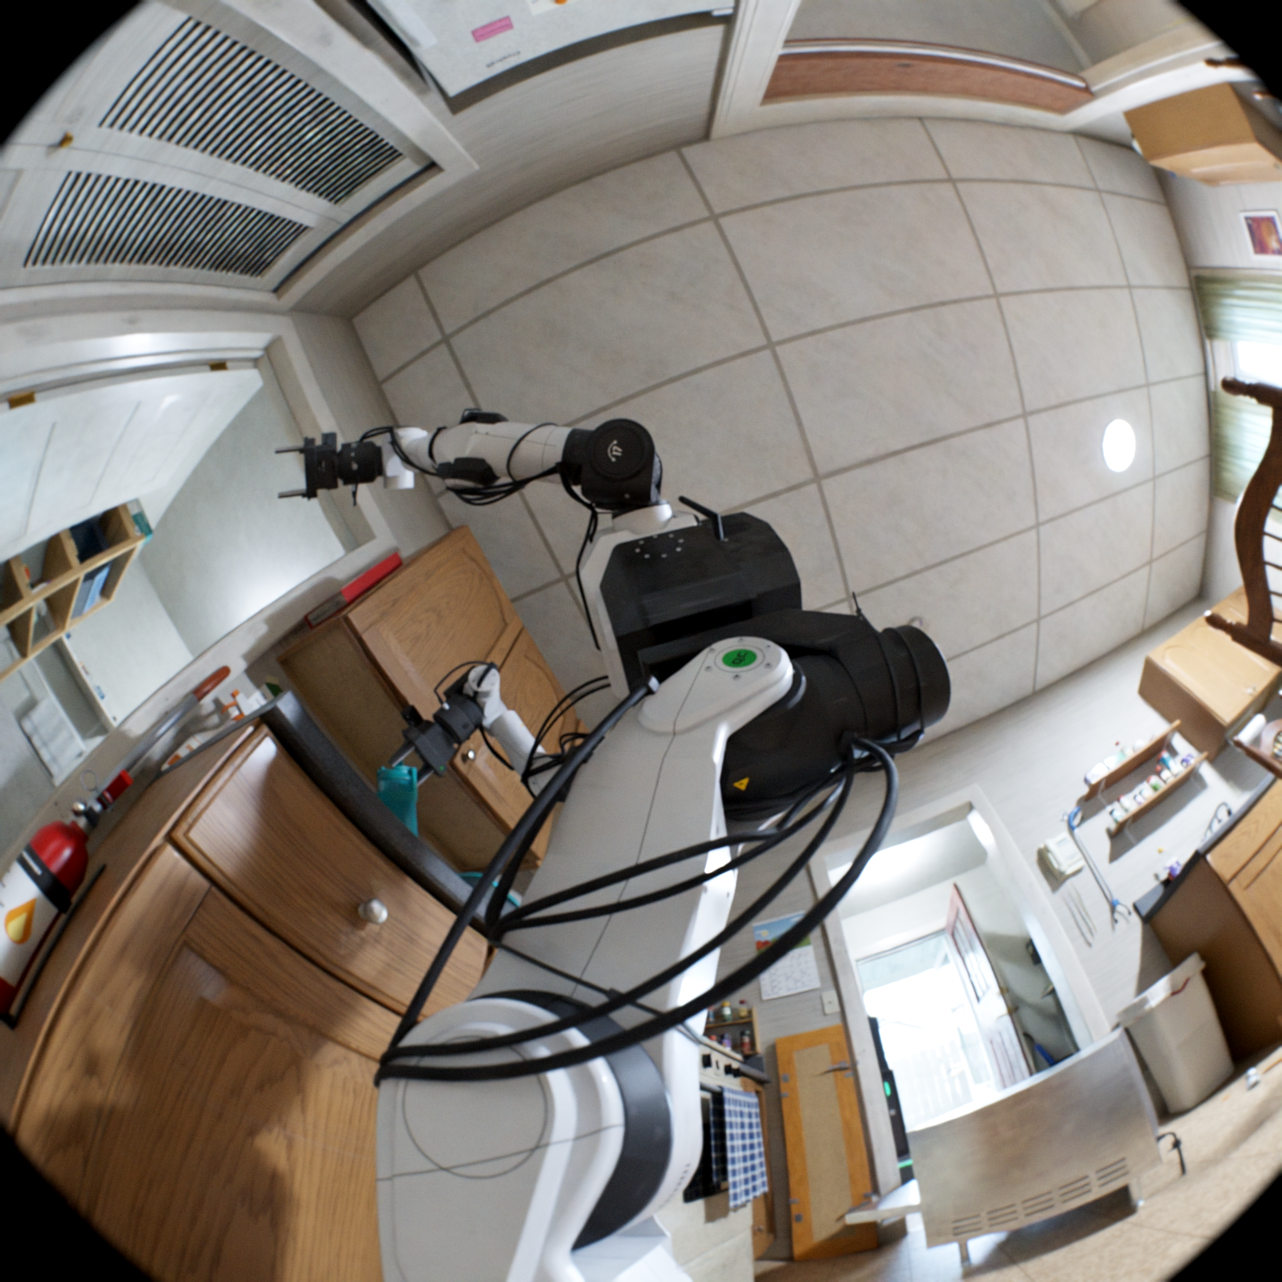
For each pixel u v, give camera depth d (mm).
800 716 367
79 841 189
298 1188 105
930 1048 4172
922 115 927
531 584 2107
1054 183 968
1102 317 1305
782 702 357
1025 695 2436
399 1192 65
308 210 698
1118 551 1938
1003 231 1205
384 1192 66
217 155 289
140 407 698
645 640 506
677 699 349
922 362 1592
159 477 1150
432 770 835
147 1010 113
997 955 2462
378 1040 299
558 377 1673
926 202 1205
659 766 304
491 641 1450
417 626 1096
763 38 527
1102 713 2000
